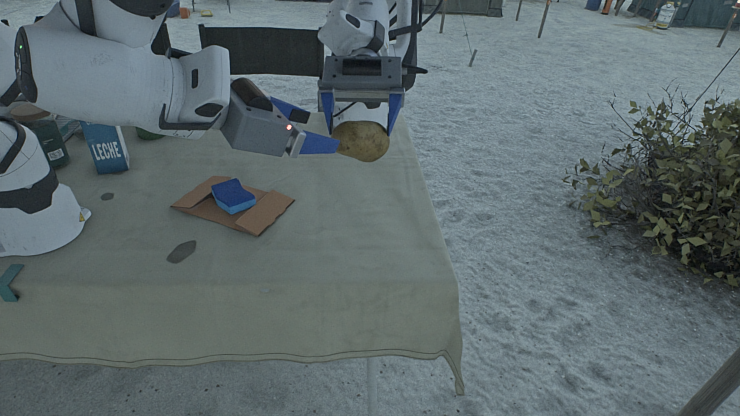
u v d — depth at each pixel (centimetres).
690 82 437.5
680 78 446.8
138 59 43.7
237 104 50.2
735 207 183.6
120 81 41.9
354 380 144.2
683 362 156.2
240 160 116.3
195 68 45.5
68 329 83.4
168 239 88.4
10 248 81.1
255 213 95.2
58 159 106.9
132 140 122.4
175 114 46.3
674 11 638.1
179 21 529.7
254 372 144.6
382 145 67.1
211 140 124.7
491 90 382.3
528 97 373.0
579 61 475.9
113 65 41.4
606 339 163.3
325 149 58.8
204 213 95.7
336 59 73.0
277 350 92.5
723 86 433.6
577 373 150.5
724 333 168.3
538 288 183.9
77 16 42.7
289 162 116.7
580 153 290.5
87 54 40.2
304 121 66.3
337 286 81.6
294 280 81.0
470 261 195.8
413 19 85.9
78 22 43.2
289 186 107.0
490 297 178.2
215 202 98.6
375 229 94.8
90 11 41.3
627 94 394.8
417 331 90.5
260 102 52.0
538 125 324.9
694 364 155.7
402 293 83.7
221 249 87.1
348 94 71.8
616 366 153.6
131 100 43.2
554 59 476.4
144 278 79.3
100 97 41.4
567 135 313.1
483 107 348.3
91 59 40.3
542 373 149.9
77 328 83.5
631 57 503.8
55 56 38.6
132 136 124.4
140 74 43.4
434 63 438.8
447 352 94.3
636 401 142.6
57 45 38.8
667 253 188.2
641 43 566.0
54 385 136.5
